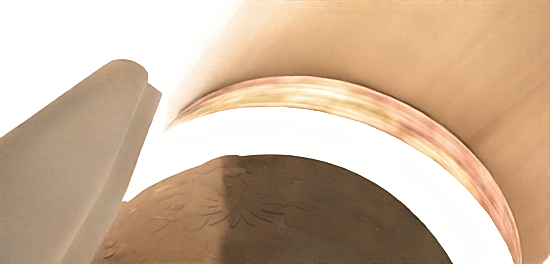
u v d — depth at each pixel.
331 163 0.079
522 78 0.087
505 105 0.089
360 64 0.090
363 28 0.089
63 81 0.100
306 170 0.078
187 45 0.094
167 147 0.086
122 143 0.053
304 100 0.087
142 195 0.078
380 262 0.072
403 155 0.084
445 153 0.087
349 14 0.088
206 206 0.074
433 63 0.088
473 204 0.085
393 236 0.075
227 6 0.091
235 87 0.093
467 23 0.086
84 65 0.098
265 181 0.076
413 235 0.076
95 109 0.052
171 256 0.069
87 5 0.095
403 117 0.088
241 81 0.095
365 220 0.075
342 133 0.083
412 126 0.088
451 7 0.085
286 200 0.074
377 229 0.075
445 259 0.077
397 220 0.077
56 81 0.100
